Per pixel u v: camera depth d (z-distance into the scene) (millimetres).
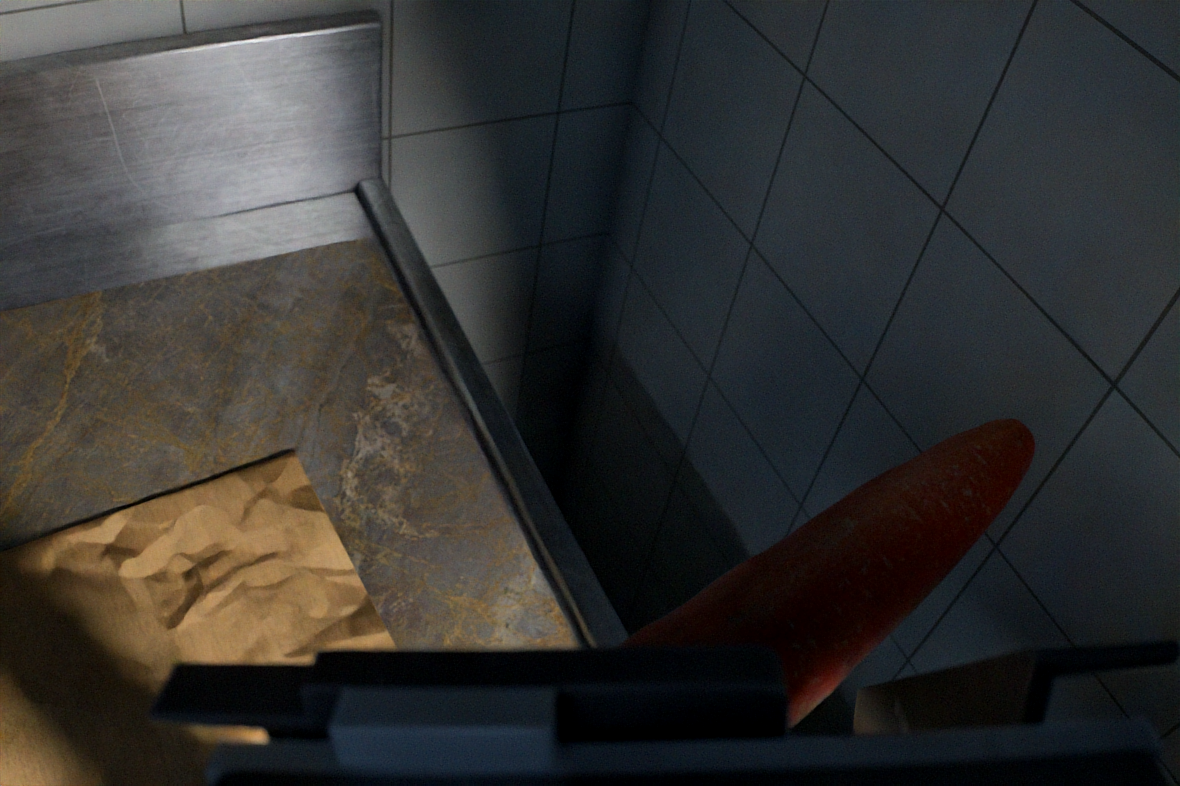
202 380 674
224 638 552
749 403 868
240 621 561
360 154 808
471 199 924
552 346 1128
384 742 102
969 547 221
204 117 722
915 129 614
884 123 638
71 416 638
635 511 1137
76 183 711
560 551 614
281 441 650
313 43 719
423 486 643
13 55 643
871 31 626
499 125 877
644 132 917
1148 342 500
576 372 1182
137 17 666
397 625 576
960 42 564
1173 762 538
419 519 626
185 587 569
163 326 701
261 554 591
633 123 931
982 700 132
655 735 109
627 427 1103
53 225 726
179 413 653
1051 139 524
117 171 720
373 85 767
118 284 725
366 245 788
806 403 792
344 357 707
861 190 674
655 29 856
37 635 533
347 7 734
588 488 1248
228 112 728
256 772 102
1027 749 102
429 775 101
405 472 649
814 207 724
